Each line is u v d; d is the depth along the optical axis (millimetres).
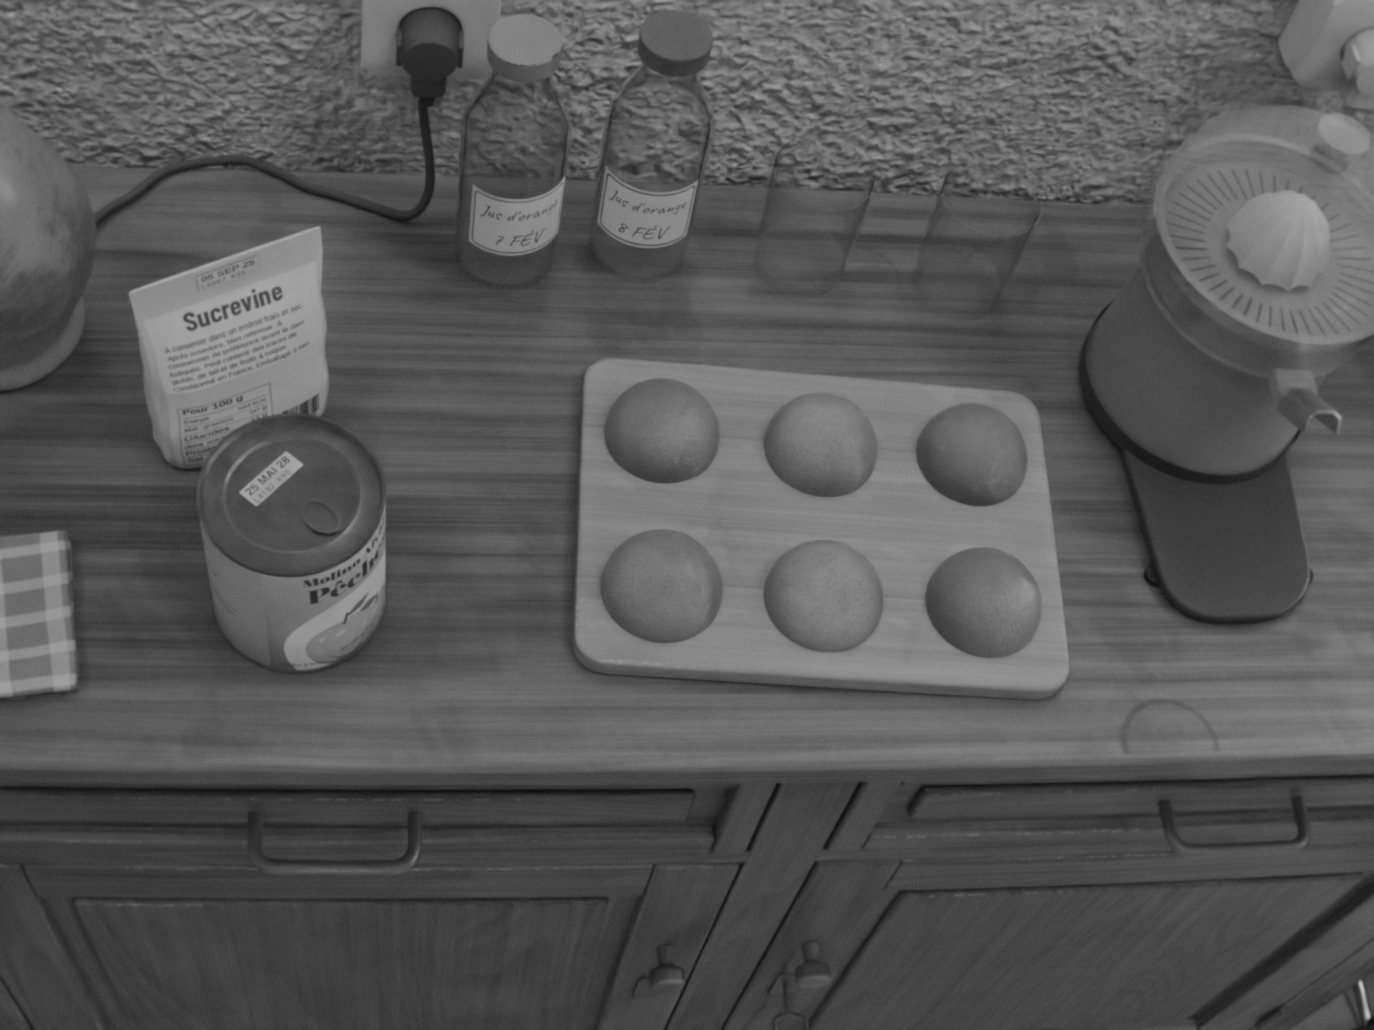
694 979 1493
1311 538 1209
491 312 1211
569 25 1179
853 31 1201
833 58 1221
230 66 1185
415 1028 1577
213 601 1047
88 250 1077
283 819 1157
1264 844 1228
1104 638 1145
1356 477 1242
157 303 997
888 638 1102
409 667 1068
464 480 1141
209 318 1021
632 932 1379
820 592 1077
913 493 1160
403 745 1042
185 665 1048
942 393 1205
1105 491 1205
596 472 1136
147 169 1237
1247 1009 1721
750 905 1345
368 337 1187
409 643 1077
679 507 1131
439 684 1065
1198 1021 1772
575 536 1125
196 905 1285
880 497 1155
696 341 1222
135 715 1028
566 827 1216
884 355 1238
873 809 1197
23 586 1047
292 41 1171
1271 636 1163
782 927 1394
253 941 1356
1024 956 1518
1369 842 1342
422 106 1153
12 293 1034
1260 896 1436
